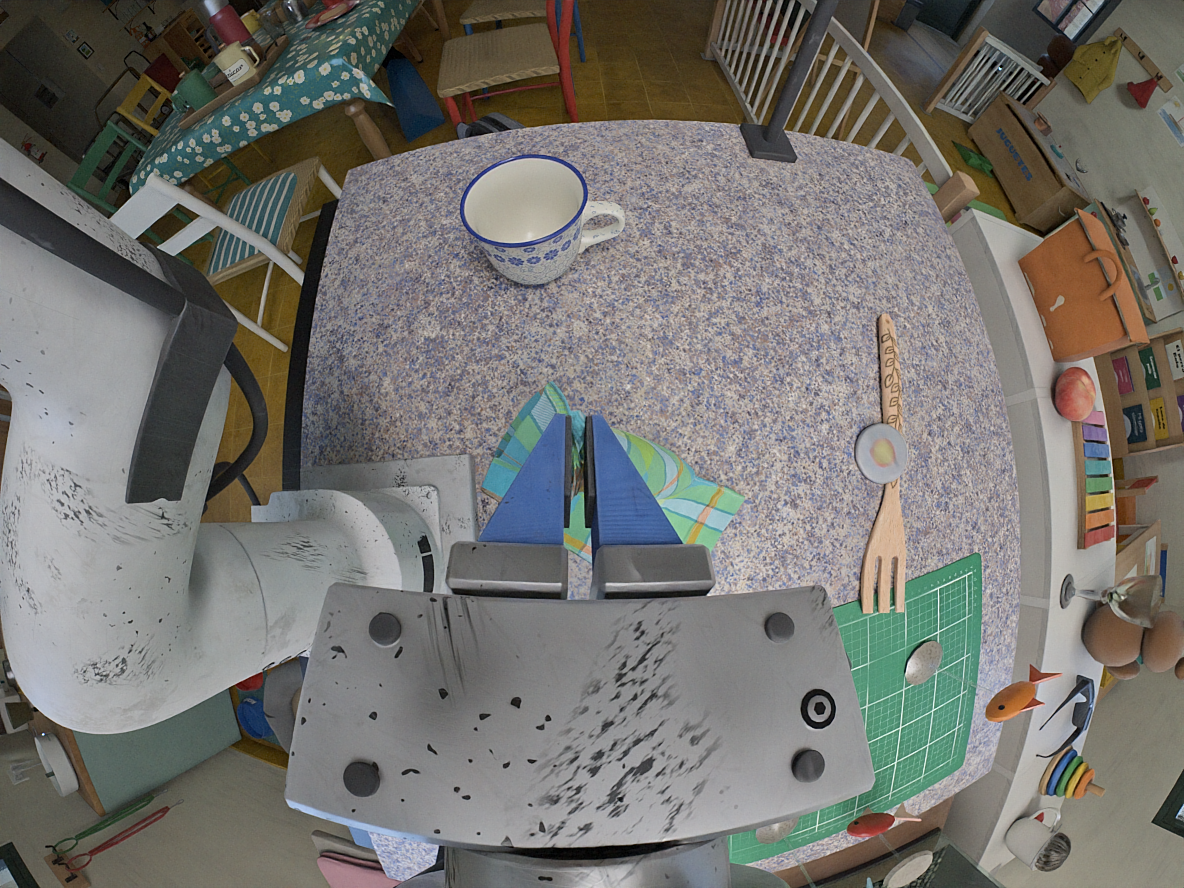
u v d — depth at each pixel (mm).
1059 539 357
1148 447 726
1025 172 1081
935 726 273
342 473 315
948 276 349
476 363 342
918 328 339
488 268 355
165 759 594
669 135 378
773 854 260
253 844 511
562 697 57
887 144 1345
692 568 85
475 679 58
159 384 61
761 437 326
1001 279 425
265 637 128
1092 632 292
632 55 1439
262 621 128
